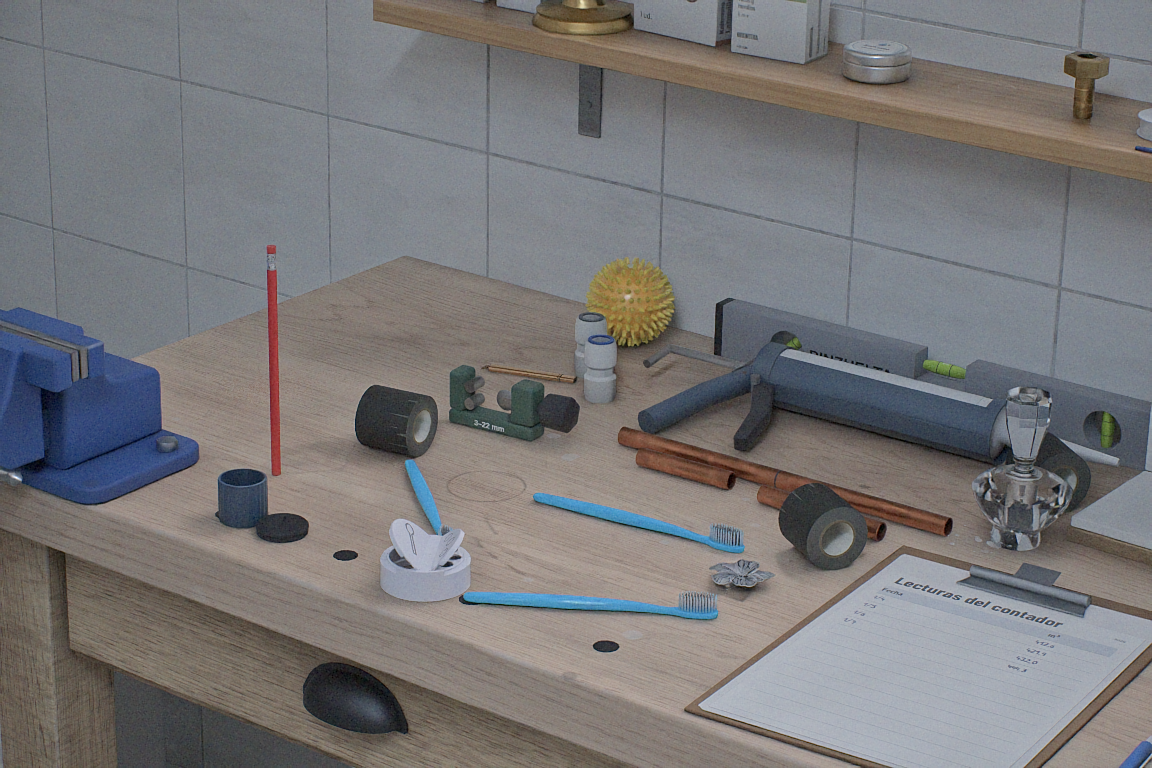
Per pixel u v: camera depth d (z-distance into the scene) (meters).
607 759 2.010
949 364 2.381
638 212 2.583
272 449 2.243
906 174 2.397
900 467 2.289
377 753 2.154
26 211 3.097
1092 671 1.946
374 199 2.777
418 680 2.023
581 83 2.576
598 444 2.323
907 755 1.830
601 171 2.596
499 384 2.446
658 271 2.522
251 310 2.926
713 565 2.085
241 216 2.897
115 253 3.028
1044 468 2.190
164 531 2.149
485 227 2.700
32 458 2.185
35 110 3.042
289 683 2.193
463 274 2.715
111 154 2.989
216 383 2.437
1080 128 2.165
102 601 2.303
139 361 2.483
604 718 1.923
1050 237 2.330
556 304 2.640
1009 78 2.299
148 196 2.973
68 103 3.007
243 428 2.343
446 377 2.460
